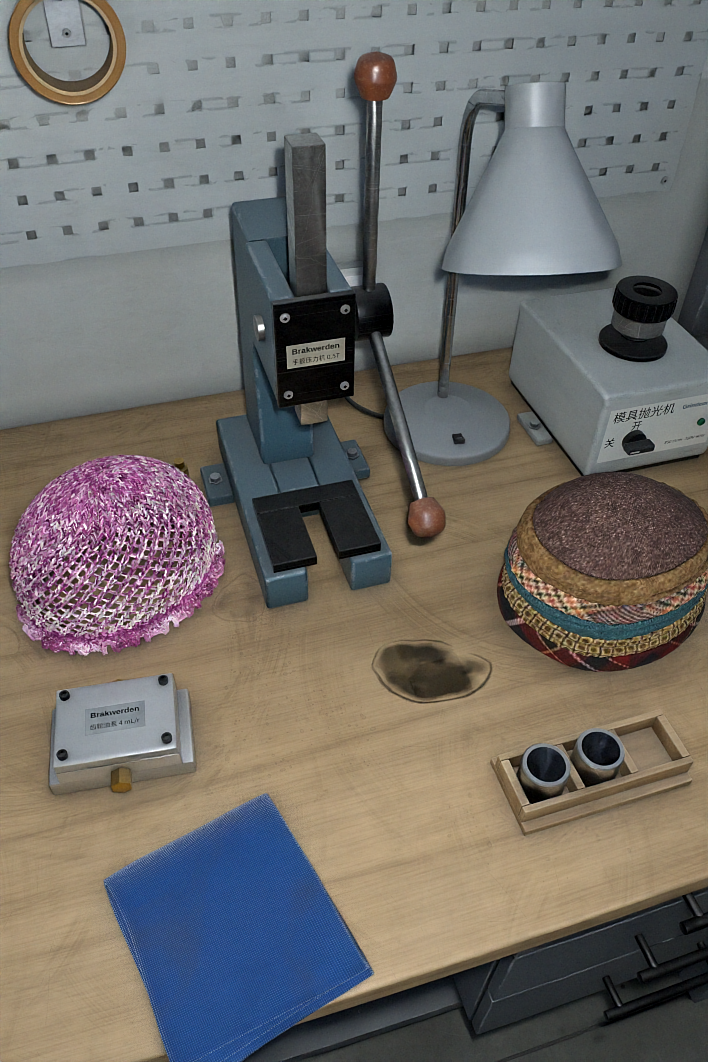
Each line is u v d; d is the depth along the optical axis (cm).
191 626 80.9
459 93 88.7
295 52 81.1
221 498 92.5
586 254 63.1
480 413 102.4
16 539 74.5
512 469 98.5
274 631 80.6
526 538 74.8
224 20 79.3
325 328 66.5
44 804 67.3
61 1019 55.8
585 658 76.1
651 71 95.6
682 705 75.0
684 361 93.3
